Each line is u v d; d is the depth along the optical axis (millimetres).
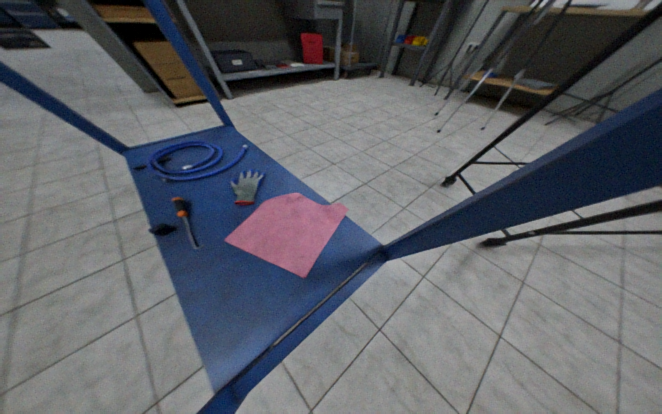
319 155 1071
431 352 464
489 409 400
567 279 612
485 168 1051
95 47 3049
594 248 703
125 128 1195
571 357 469
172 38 569
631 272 640
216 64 1538
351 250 457
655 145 82
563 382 435
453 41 1937
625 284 609
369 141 1213
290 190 598
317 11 1544
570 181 110
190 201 547
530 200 133
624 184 96
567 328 513
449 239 230
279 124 1333
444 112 1644
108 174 878
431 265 626
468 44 1871
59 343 446
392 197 851
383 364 444
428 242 270
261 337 329
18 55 2441
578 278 616
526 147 1249
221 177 628
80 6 1166
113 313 493
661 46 1222
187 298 367
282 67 1808
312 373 428
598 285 603
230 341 323
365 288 565
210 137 813
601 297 576
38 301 504
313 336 476
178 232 472
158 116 1339
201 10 1490
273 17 1813
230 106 1529
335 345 465
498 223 165
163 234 458
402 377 430
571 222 430
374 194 860
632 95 1412
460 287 579
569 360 465
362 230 500
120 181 848
